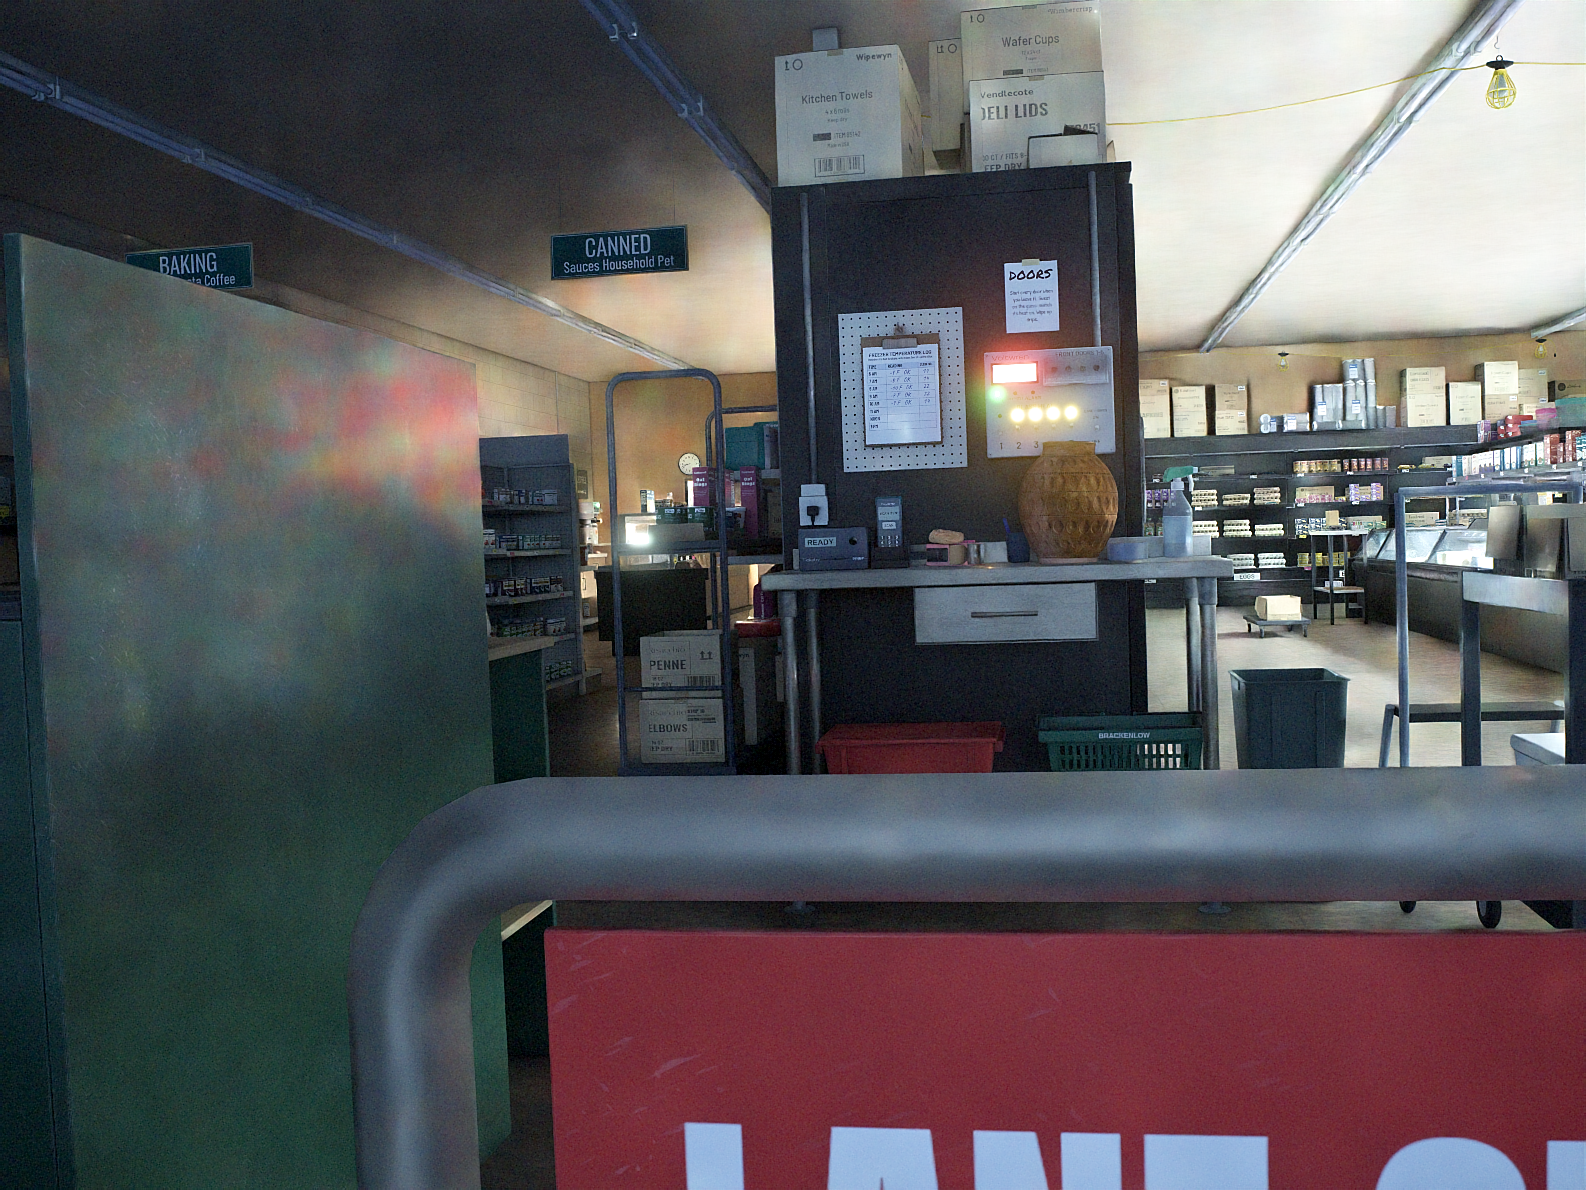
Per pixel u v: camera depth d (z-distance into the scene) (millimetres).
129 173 8470
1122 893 278
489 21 6280
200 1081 1633
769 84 7316
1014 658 4398
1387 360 18605
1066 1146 287
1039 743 4397
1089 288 4316
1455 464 13693
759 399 19914
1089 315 4320
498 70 6935
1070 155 4349
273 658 1821
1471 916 3695
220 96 7134
